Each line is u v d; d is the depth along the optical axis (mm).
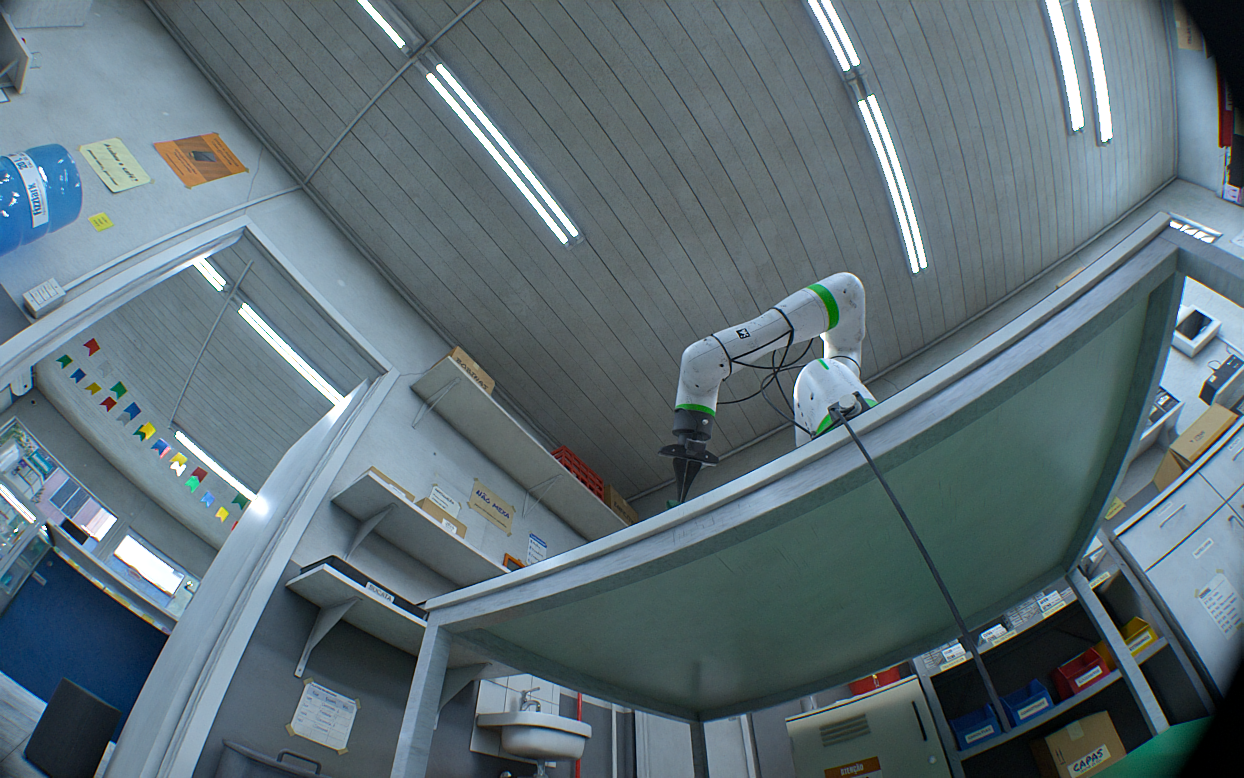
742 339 911
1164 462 802
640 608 751
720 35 1503
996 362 397
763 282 2227
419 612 1148
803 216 1992
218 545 4371
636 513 2942
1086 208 1657
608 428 2870
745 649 912
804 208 1967
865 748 989
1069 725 594
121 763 572
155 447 2816
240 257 2135
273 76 1540
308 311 1722
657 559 567
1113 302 298
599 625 802
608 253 2168
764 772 1382
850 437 487
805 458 510
